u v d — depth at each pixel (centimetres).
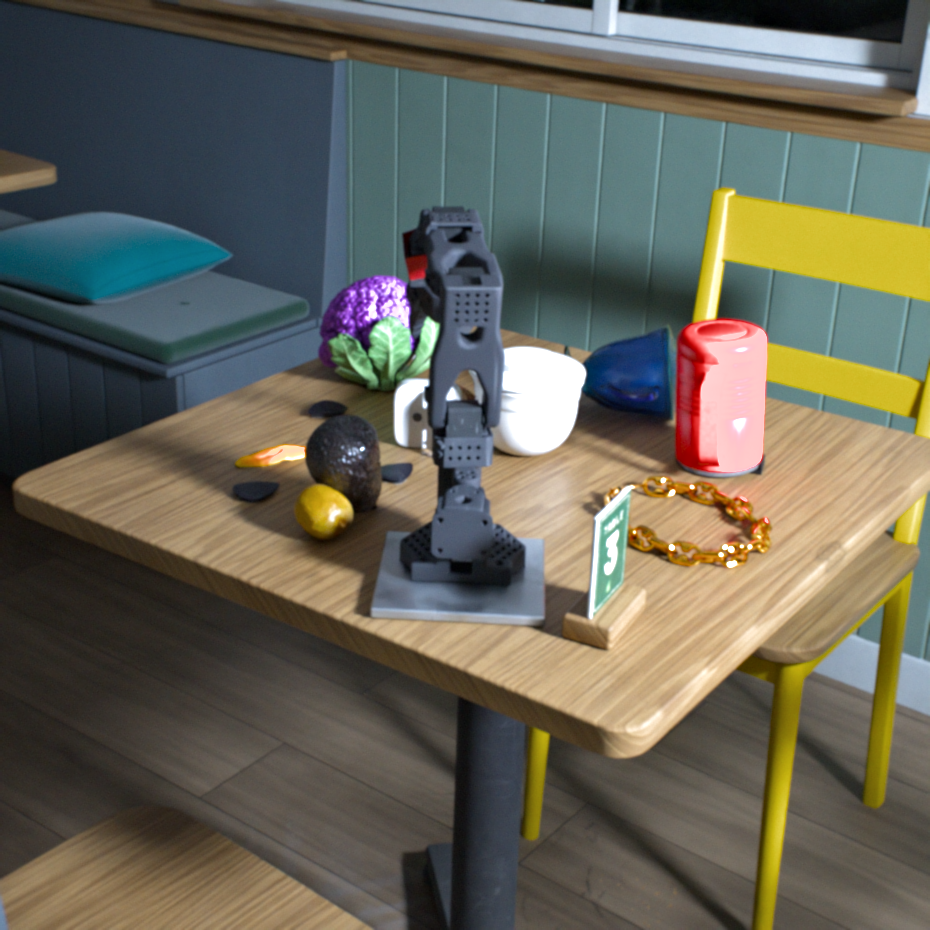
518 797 170.6
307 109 291.5
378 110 286.8
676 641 124.3
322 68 287.0
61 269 285.1
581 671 119.6
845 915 208.3
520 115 267.3
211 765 234.4
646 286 261.9
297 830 220.5
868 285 206.0
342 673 259.0
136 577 288.2
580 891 210.3
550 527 142.6
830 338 243.9
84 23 323.7
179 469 152.2
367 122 289.3
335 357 170.5
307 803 226.3
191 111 310.4
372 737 242.0
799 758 240.8
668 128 250.2
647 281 261.5
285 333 293.8
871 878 215.4
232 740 240.4
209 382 280.5
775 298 247.4
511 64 265.2
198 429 161.6
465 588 129.3
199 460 154.3
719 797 230.7
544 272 274.3
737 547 140.1
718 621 127.5
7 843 217.1
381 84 284.5
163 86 313.7
